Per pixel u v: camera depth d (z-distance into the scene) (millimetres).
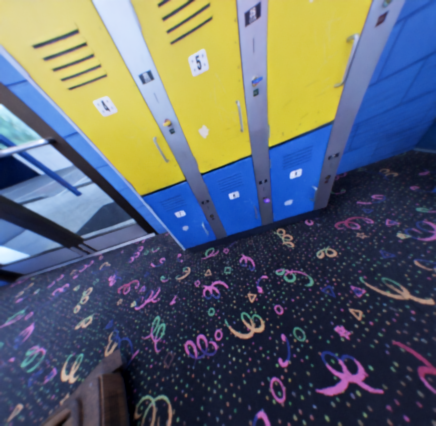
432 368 601
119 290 1252
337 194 1243
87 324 1131
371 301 734
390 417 560
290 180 859
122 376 841
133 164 696
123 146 645
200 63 517
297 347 692
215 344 785
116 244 1725
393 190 1121
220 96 574
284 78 570
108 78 522
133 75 522
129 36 479
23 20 465
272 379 655
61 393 902
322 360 652
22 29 472
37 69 510
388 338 655
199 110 592
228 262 1096
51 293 1510
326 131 710
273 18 490
